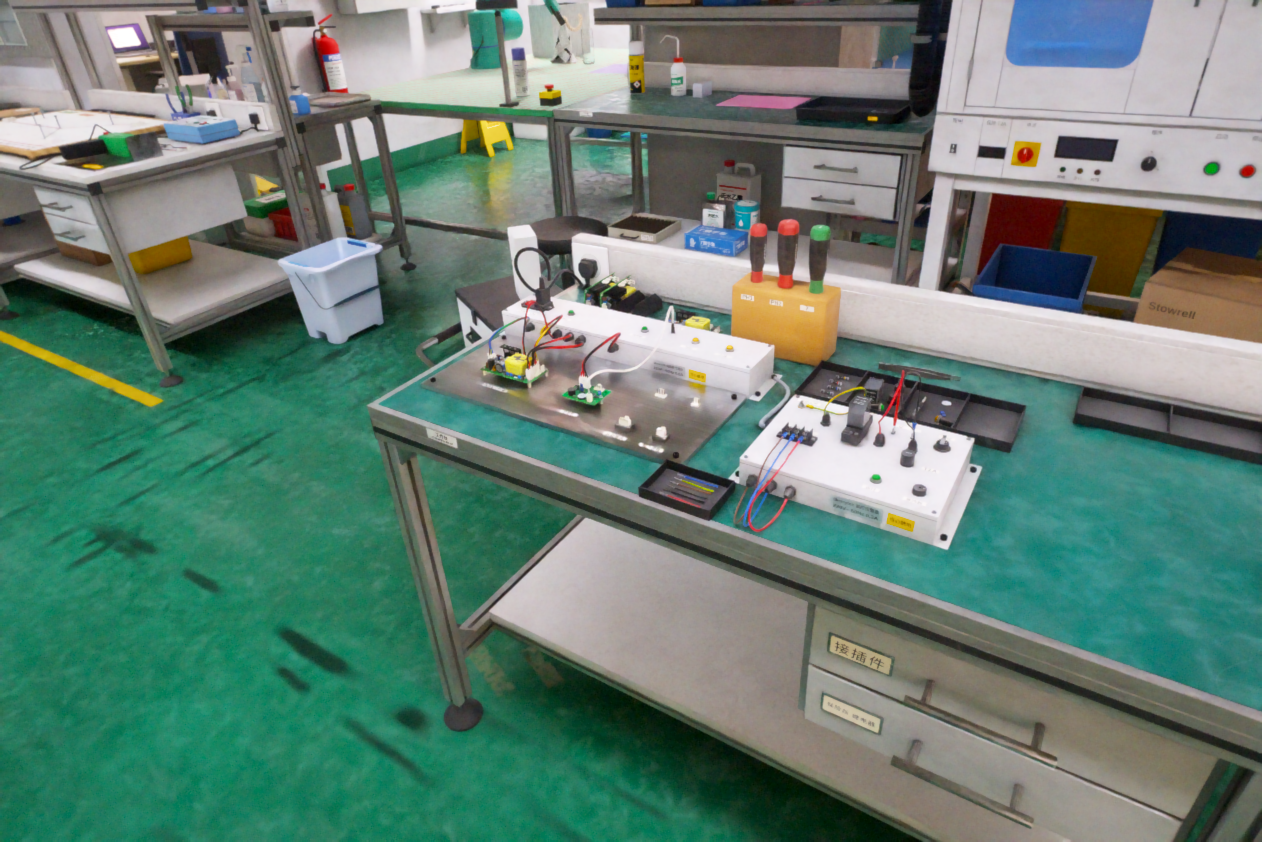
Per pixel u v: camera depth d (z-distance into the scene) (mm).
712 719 1306
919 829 1149
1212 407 1068
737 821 1378
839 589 853
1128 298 2753
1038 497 934
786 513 931
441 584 1402
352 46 5093
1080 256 2569
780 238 1194
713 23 2889
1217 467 967
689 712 1330
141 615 1891
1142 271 3412
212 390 2877
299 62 4811
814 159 2609
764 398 1165
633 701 1607
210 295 3107
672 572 1614
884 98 2903
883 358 1255
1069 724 786
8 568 2066
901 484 904
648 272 1478
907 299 1231
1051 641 747
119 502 2298
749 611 1510
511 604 1558
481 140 6185
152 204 2768
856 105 2774
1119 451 1006
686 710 1332
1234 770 1414
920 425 1009
